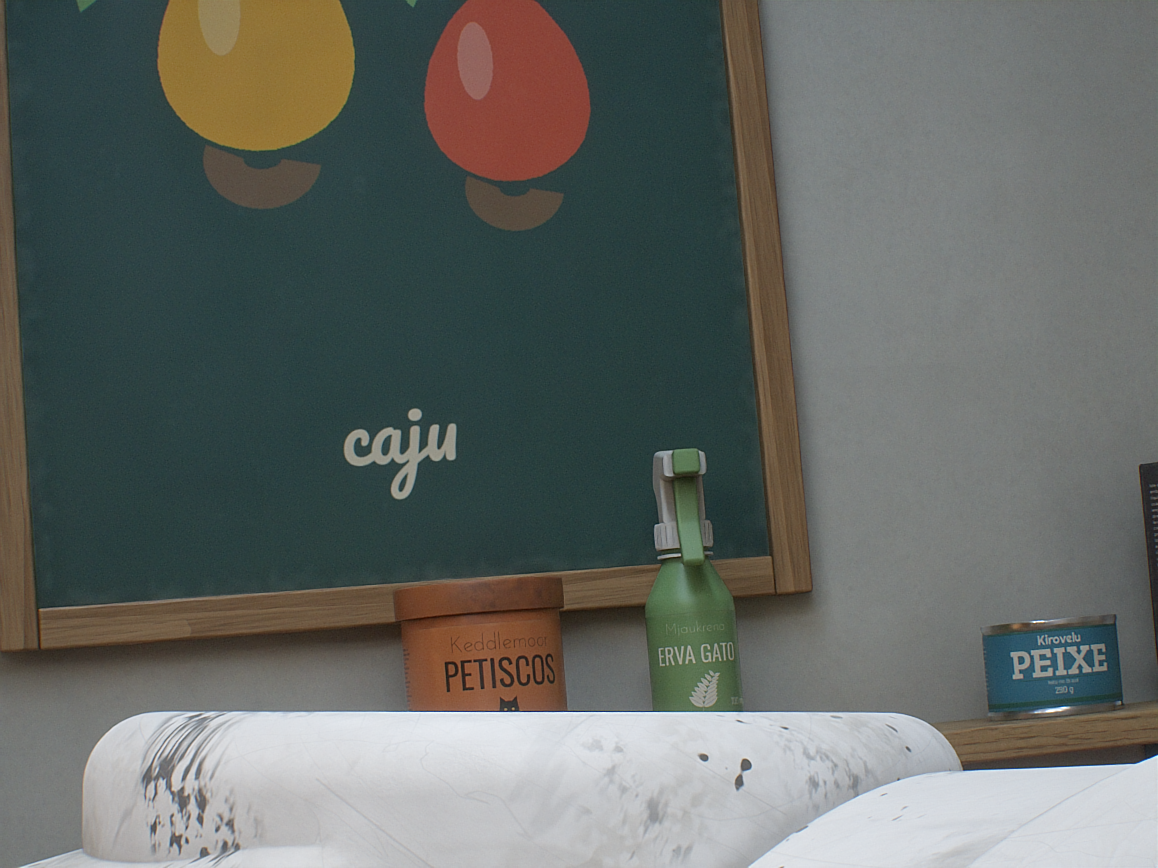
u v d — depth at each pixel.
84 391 1.322
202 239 1.344
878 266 1.438
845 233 1.435
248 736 0.228
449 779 0.219
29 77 1.334
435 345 1.365
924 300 1.441
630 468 1.381
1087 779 0.190
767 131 1.411
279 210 1.355
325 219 1.360
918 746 0.243
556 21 1.399
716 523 1.388
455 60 1.384
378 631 1.355
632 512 1.378
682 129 1.408
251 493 1.336
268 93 1.360
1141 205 1.477
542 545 1.366
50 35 1.338
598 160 1.396
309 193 1.359
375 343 1.358
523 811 0.218
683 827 0.221
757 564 1.383
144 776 0.235
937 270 1.445
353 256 1.361
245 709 1.336
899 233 1.442
